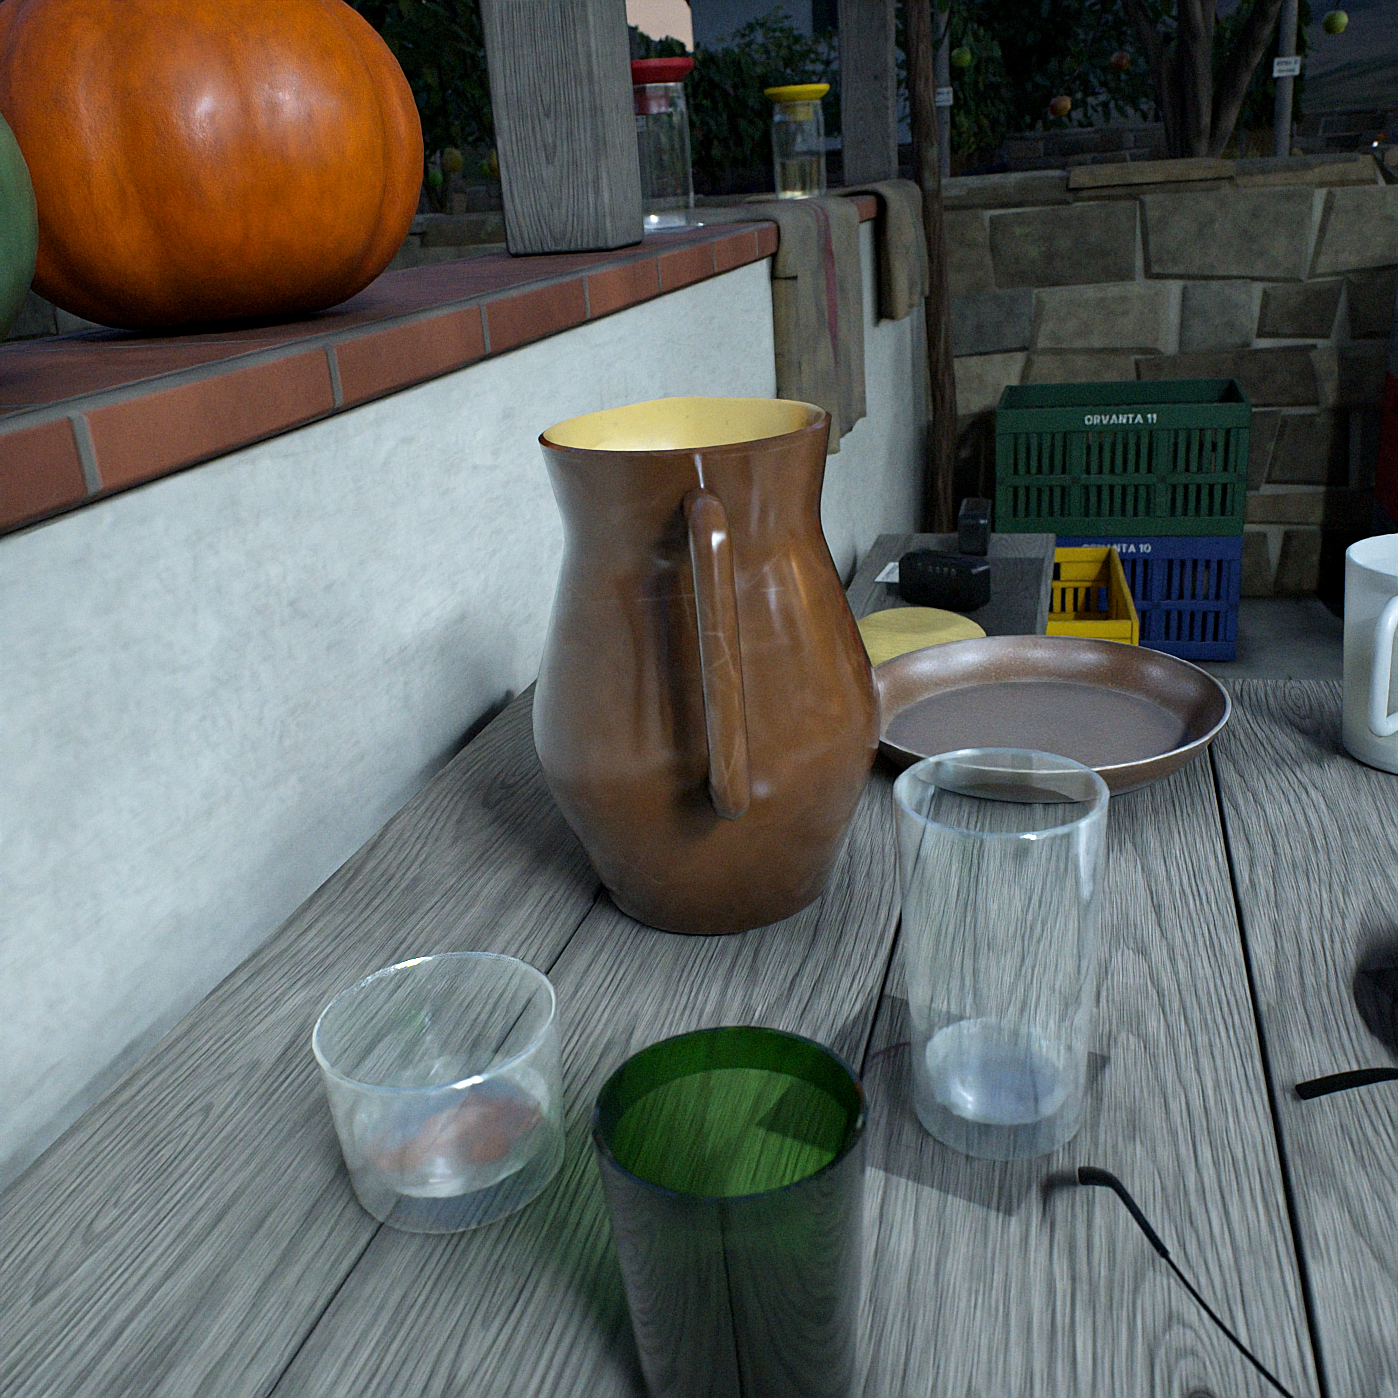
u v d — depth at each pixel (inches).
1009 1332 15.80
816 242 75.41
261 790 27.52
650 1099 20.26
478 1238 17.84
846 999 22.29
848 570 93.97
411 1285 17.16
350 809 30.89
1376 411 124.69
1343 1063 19.85
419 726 33.98
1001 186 125.91
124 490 23.48
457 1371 15.87
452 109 288.89
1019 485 116.12
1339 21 187.73
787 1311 16.34
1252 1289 16.13
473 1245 17.73
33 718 21.50
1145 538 115.01
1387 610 26.01
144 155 27.42
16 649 21.12
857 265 84.95
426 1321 16.60
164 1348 16.50
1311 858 25.42
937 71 315.43
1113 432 131.00
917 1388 15.18
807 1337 15.95
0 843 20.91
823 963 23.34
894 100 121.08
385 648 32.23
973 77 357.08
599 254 50.85
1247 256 122.66
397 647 32.79
